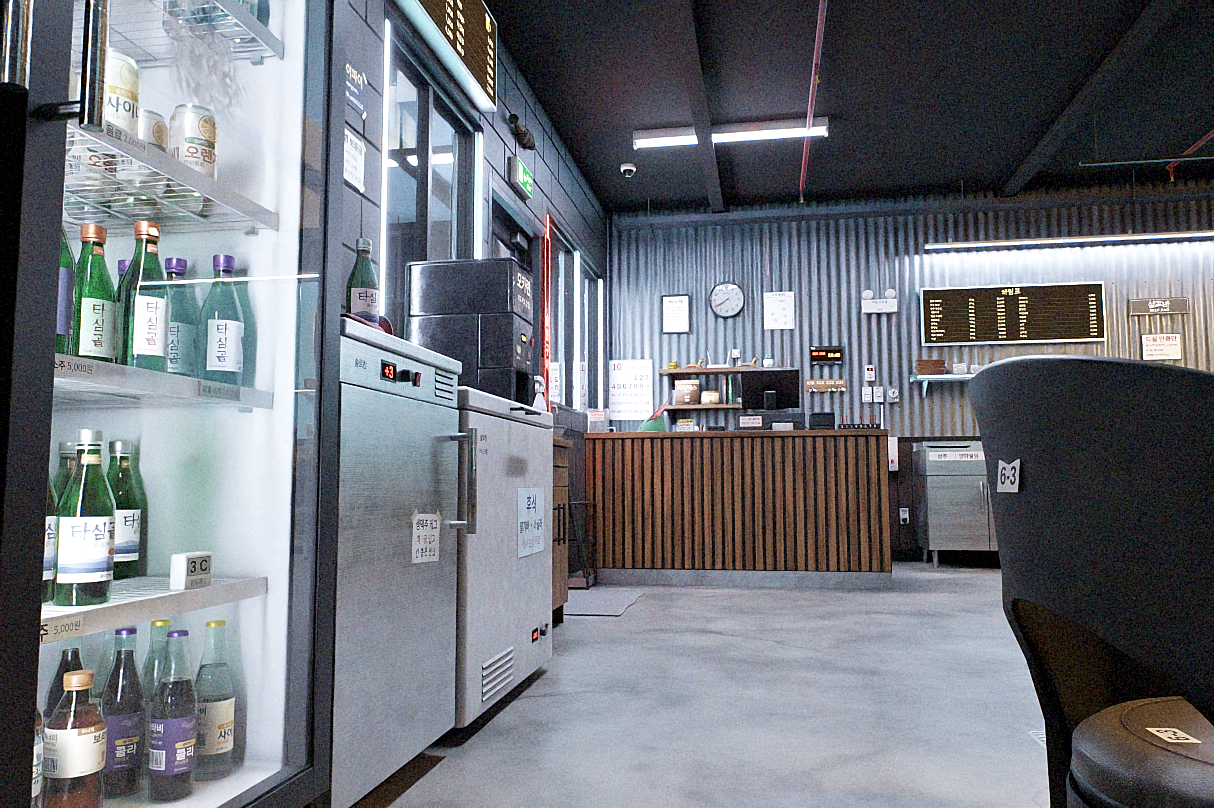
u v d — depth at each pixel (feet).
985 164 21.063
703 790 5.834
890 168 21.316
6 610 2.675
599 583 17.652
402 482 5.767
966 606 14.377
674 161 20.813
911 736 7.057
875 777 6.081
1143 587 1.793
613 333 24.357
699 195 23.288
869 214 22.795
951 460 20.656
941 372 22.212
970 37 15.034
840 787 5.884
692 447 17.577
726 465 17.372
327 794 4.775
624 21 14.483
